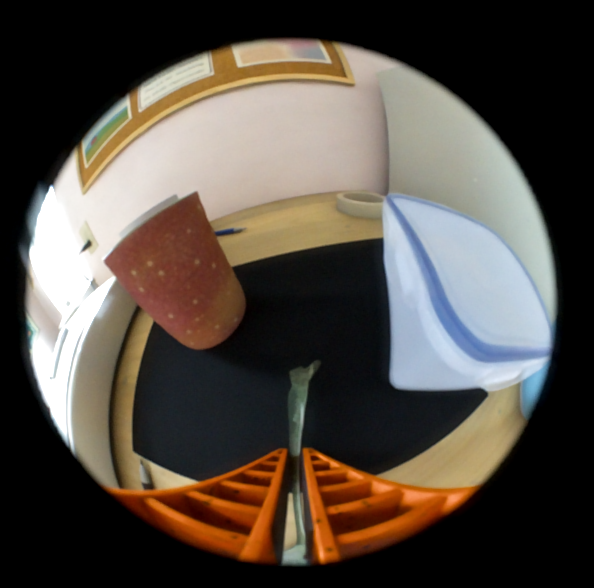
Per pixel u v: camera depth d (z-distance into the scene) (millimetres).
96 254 274
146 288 57
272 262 174
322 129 232
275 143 253
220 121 178
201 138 199
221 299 92
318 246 182
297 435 59
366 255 158
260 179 317
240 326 125
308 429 71
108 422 55
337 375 89
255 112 179
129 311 147
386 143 249
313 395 84
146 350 122
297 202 320
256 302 139
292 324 119
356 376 86
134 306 158
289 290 142
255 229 248
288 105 174
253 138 234
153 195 259
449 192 152
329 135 245
